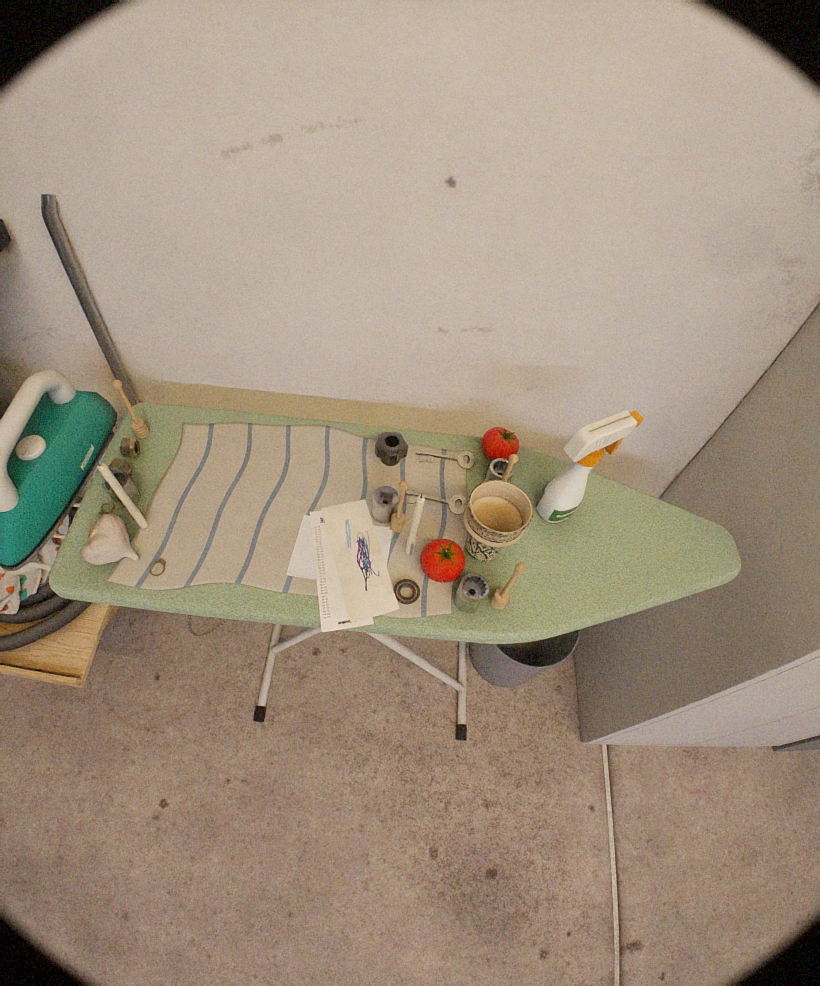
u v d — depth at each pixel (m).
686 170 0.559
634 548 0.722
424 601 0.648
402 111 0.535
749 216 0.594
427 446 0.791
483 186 0.603
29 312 0.794
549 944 1.108
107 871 1.104
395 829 1.233
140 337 0.836
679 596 0.695
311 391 0.924
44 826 1.137
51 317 0.803
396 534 0.699
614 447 0.643
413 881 1.170
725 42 0.430
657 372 0.830
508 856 1.217
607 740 1.295
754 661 0.758
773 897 1.172
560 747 1.378
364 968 1.054
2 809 1.140
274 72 0.503
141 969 0.990
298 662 1.446
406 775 1.308
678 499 1.043
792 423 0.731
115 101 0.523
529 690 1.460
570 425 0.955
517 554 0.699
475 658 1.426
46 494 0.647
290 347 0.840
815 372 0.687
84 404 0.712
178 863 1.138
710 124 0.510
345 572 0.658
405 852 1.206
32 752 1.231
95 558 0.601
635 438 0.972
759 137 0.511
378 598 0.643
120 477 0.672
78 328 0.822
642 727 1.122
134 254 0.703
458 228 0.652
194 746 1.295
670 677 0.992
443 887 1.168
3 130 0.536
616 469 1.057
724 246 0.634
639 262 0.669
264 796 1.247
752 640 0.770
